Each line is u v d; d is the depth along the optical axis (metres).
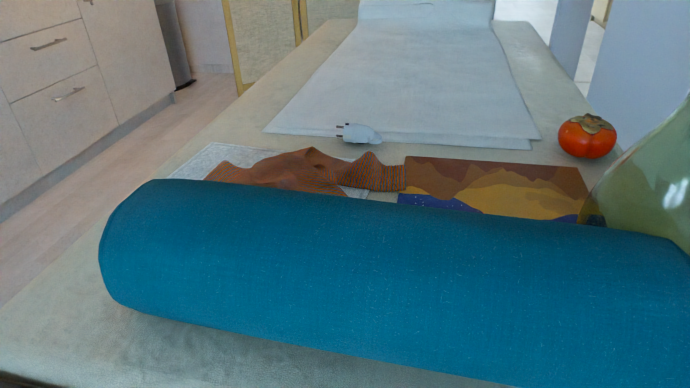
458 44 1.158
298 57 1.127
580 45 2.014
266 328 0.320
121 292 0.345
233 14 2.240
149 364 0.354
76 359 0.361
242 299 0.311
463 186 0.561
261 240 0.315
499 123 0.716
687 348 0.243
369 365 0.345
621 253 0.275
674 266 0.264
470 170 0.595
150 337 0.377
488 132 0.687
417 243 0.297
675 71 1.155
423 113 0.764
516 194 0.540
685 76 1.139
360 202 0.342
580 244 0.284
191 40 3.054
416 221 0.313
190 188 0.368
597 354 0.256
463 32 1.266
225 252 0.315
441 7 1.314
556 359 0.263
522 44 1.152
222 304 0.318
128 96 2.176
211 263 0.315
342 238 0.307
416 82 0.908
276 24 2.364
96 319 0.397
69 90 1.814
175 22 2.688
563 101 0.800
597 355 0.256
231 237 0.320
